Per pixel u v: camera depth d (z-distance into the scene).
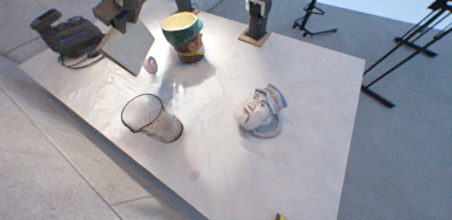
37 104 0.517
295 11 2.085
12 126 0.320
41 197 0.214
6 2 0.784
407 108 1.242
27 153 0.276
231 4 2.254
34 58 0.639
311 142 0.408
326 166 0.375
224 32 0.686
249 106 0.363
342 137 0.412
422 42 1.655
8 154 0.247
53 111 0.552
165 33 0.455
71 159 0.346
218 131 0.435
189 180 0.370
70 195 0.250
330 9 2.078
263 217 0.326
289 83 0.517
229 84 0.525
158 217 0.353
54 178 0.262
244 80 0.532
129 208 0.316
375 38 1.720
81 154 0.395
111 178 0.380
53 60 0.628
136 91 0.524
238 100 0.488
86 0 1.037
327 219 0.320
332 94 0.487
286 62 0.570
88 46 0.628
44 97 0.634
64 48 0.569
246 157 0.394
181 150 0.410
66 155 0.348
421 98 1.286
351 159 1.051
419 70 1.449
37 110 0.473
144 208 0.351
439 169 0.998
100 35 0.624
